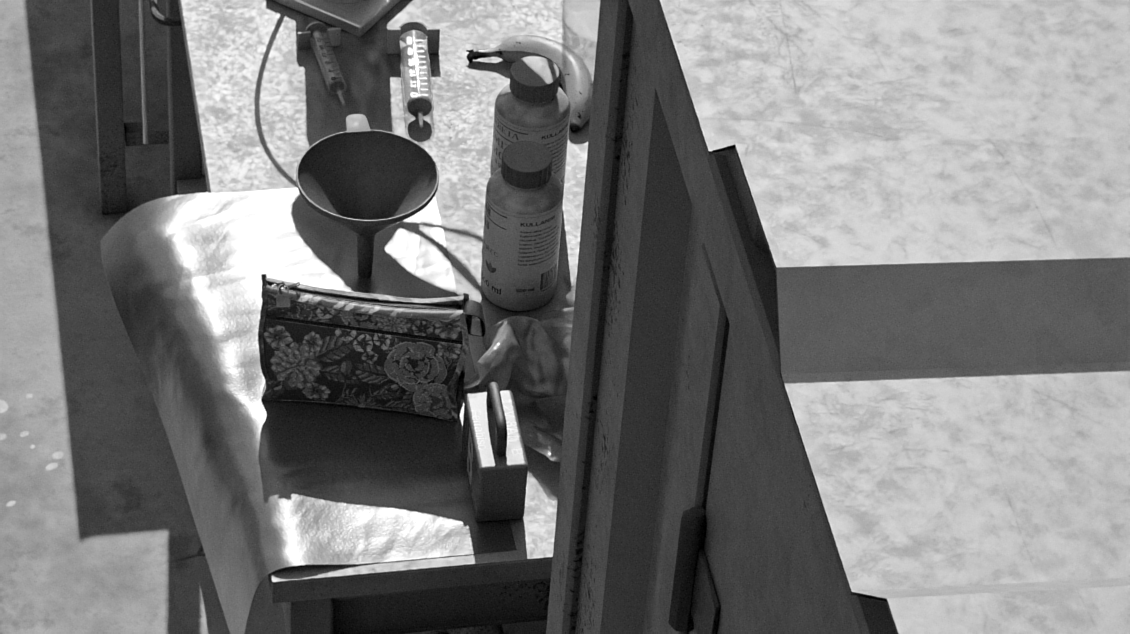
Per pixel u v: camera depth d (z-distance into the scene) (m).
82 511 4.273
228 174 3.467
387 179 3.328
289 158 3.493
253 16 3.664
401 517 3.123
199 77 3.581
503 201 3.252
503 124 3.359
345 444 3.189
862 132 1.063
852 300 0.980
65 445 4.358
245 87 3.573
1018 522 0.941
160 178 4.759
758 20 1.100
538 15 3.699
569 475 2.071
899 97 1.079
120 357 4.485
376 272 3.370
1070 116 1.083
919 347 0.983
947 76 1.091
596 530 2.038
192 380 3.264
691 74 1.074
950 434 0.964
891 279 0.983
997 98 1.085
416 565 3.081
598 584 2.046
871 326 0.981
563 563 2.119
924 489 0.946
